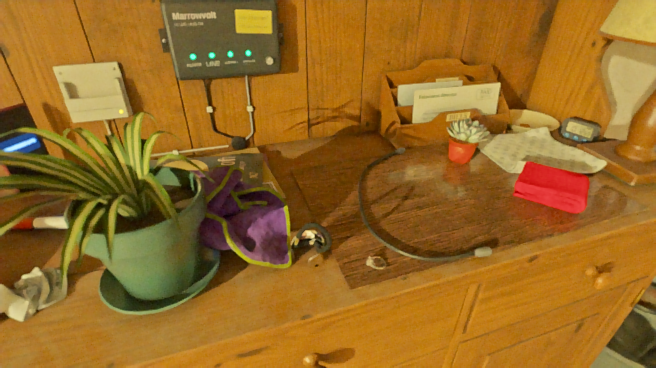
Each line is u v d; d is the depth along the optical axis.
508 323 0.631
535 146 0.747
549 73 0.883
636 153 0.651
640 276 0.726
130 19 0.578
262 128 0.752
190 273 0.411
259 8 0.600
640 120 0.632
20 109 0.566
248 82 0.693
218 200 0.487
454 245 0.487
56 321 0.382
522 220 0.536
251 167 0.649
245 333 0.371
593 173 0.668
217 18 0.587
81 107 0.601
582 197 0.533
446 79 0.774
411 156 0.722
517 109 0.963
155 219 0.373
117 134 0.664
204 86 0.666
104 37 0.579
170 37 0.580
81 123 0.634
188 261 0.396
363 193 0.601
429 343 0.561
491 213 0.552
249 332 0.372
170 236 0.344
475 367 0.702
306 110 0.764
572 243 0.496
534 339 0.716
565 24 0.821
